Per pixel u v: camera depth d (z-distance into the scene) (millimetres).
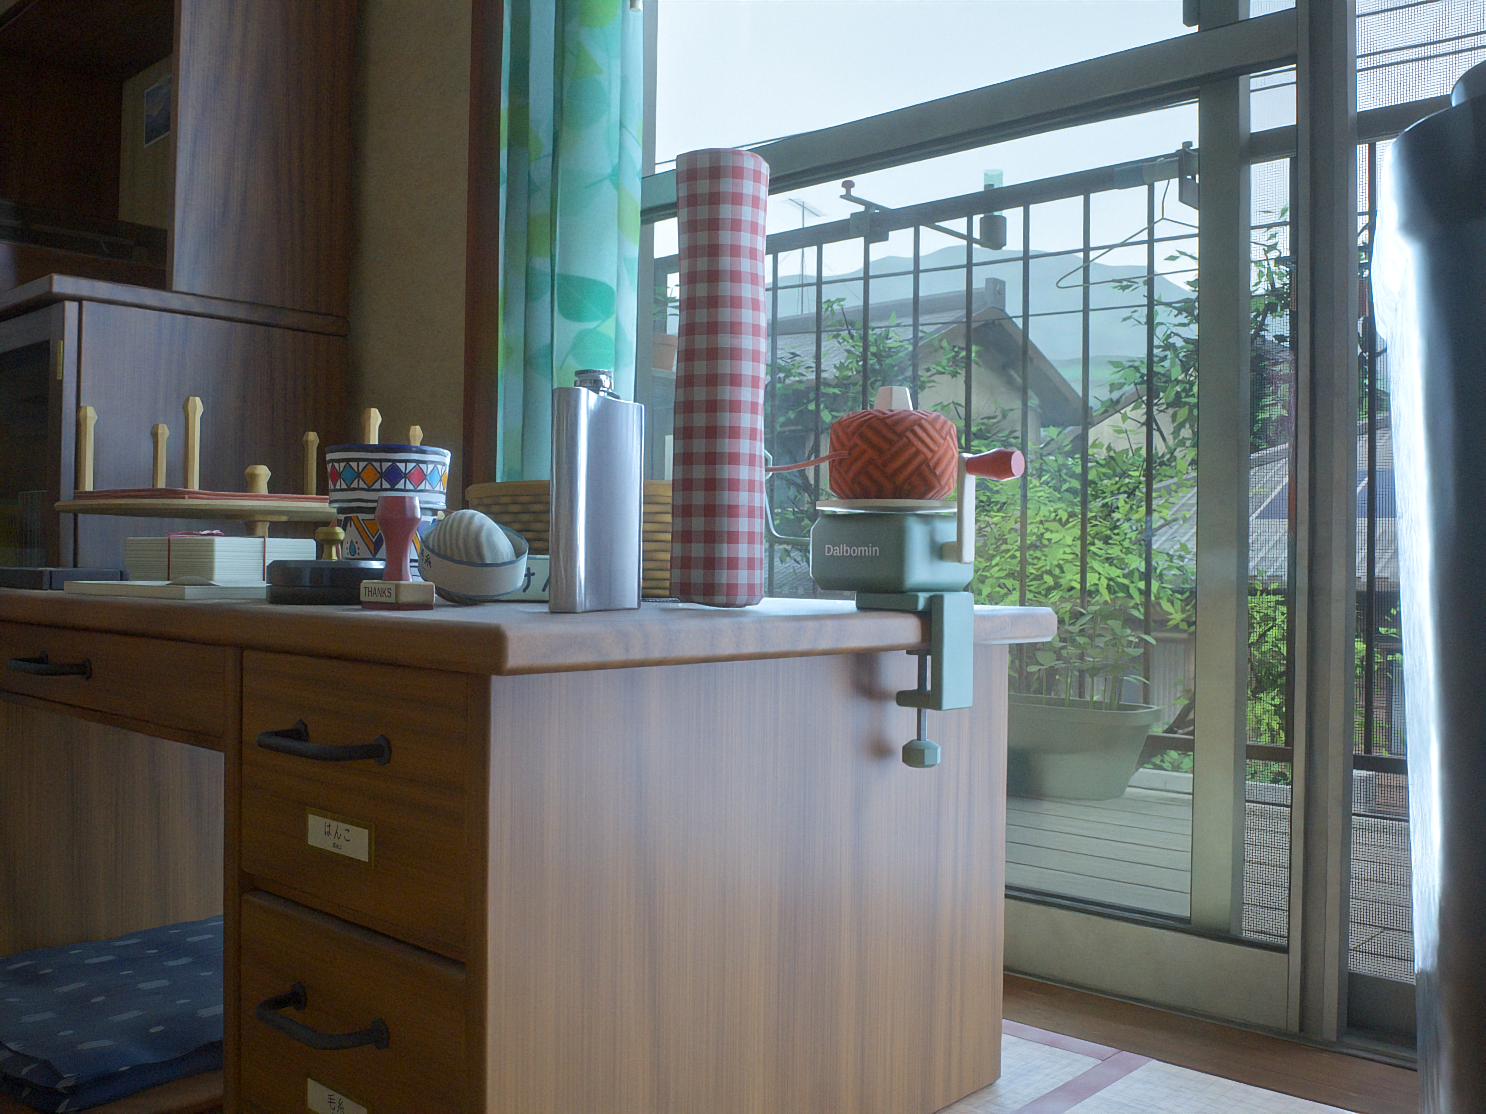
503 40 1640
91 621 911
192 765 1338
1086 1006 1150
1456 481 350
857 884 851
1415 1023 1061
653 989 720
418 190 1741
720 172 822
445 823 664
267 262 1705
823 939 826
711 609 832
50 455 1540
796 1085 808
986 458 829
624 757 704
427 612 720
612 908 698
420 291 1734
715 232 823
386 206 1792
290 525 1732
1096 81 1194
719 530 820
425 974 675
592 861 688
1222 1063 1016
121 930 1285
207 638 798
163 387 1607
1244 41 1102
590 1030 687
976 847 952
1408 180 357
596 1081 690
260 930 791
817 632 765
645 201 1592
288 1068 768
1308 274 1065
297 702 763
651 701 718
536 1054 661
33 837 1225
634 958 710
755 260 832
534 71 1568
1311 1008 1062
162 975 1061
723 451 819
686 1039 739
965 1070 945
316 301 1757
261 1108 789
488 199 1643
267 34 1700
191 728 854
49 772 1236
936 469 852
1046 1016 1124
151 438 1597
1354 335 1054
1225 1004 1103
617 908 700
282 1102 772
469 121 1647
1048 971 1216
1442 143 341
